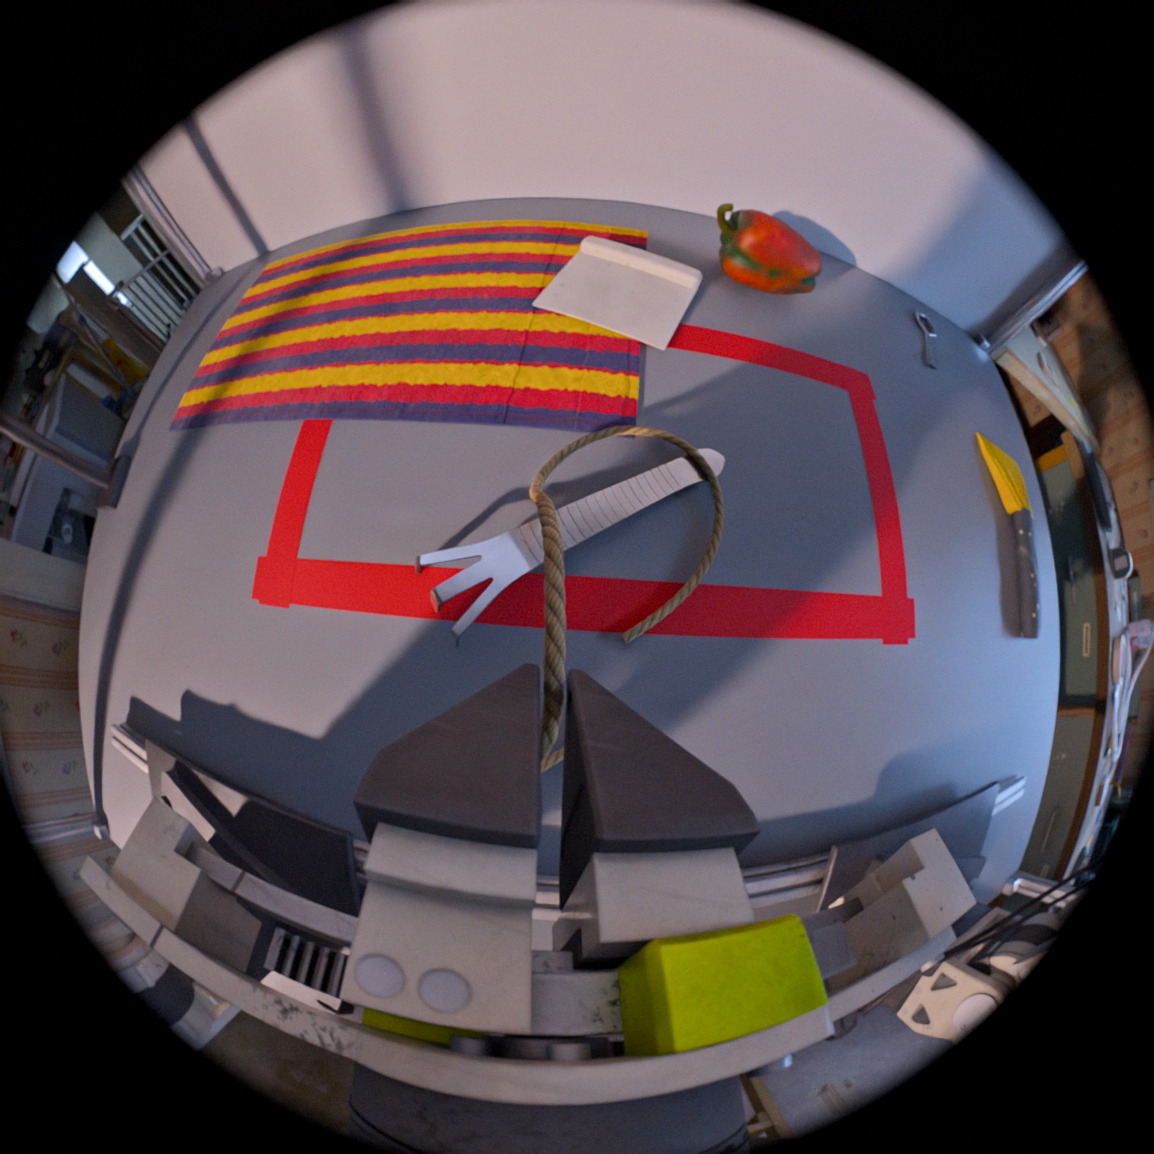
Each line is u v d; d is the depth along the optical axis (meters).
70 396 0.359
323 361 0.233
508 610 0.205
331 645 0.199
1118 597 0.228
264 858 0.148
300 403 0.226
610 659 0.201
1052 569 0.220
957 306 0.251
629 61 0.109
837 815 0.184
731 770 0.191
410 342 0.235
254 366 0.235
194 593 0.202
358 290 0.248
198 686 0.190
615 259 0.244
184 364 0.245
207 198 0.148
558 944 0.054
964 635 0.205
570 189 0.268
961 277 0.206
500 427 0.224
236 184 0.155
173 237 0.163
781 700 0.198
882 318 0.263
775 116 0.134
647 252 0.238
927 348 0.256
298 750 0.187
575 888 0.052
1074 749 0.260
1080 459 0.282
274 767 0.184
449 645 0.201
